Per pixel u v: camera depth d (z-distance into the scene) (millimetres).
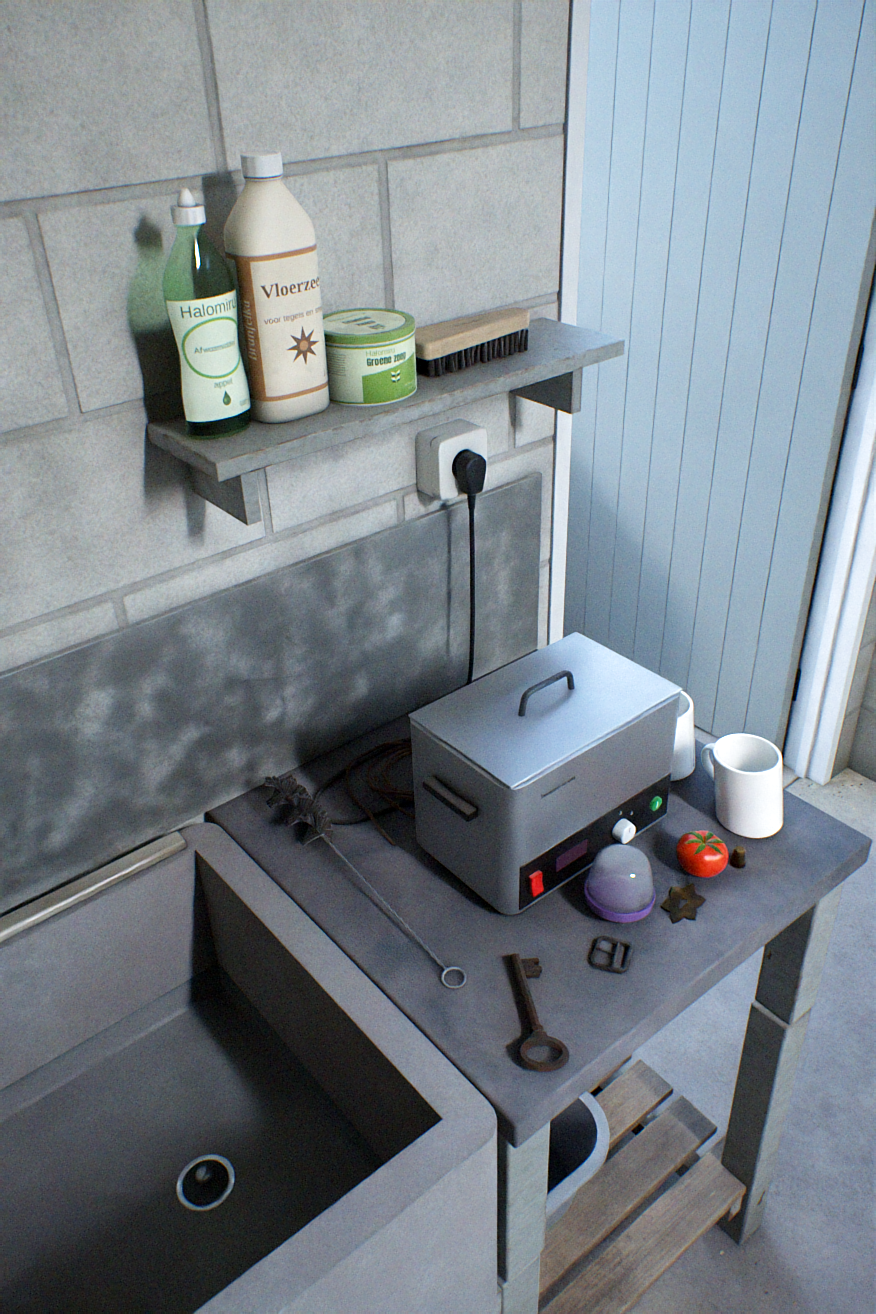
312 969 1155
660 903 1220
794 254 2185
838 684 2548
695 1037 2081
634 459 2735
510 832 1124
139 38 966
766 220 2207
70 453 1080
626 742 1189
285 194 1012
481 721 1185
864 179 2021
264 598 1298
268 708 1376
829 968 2214
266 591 1295
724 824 1319
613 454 2787
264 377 1072
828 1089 1979
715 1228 1770
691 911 1206
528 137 1288
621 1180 1678
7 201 951
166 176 1029
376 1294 959
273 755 1416
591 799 1191
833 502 2376
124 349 1072
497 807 1114
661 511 2728
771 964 1437
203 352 1024
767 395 2356
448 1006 1108
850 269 2105
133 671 1220
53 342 1027
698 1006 2142
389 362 1124
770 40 2067
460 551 1485
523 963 1141
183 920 1360
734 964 1178
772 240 2212
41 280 997
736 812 1297
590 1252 1743
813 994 1461
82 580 1146
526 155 1295
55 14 917
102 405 1081
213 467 1026
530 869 1166
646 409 2643
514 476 1512
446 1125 994
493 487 1494
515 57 1231
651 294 2503
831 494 2499
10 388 1018
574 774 1147
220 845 1327
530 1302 1250
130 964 1332
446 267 1286
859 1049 2049
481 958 1160
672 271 2434
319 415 1122
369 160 1164
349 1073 1169
